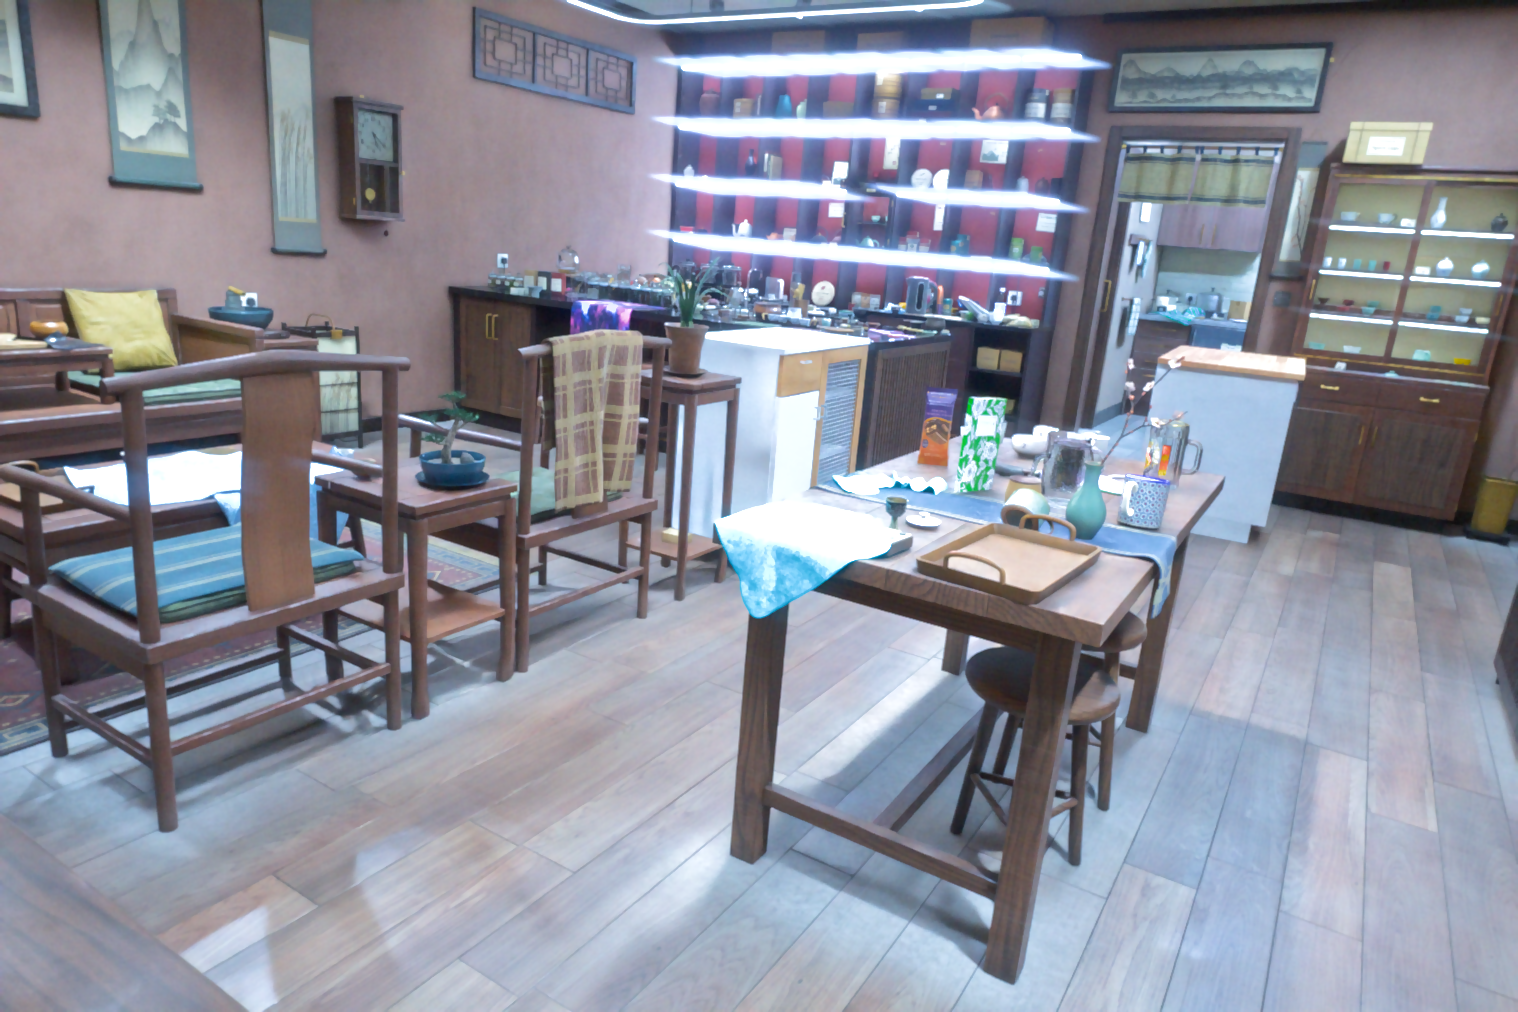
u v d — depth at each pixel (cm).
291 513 209.5
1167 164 600.4
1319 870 216.6
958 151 640.1
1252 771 257.7
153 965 60.1
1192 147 588.6
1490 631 379.6
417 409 594.7
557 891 190.5
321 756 230.7
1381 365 532.4
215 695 255.0
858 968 176.4
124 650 191.0
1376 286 548.6
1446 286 531.7
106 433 377.1
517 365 582.4
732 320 507.1
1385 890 211.3
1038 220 640.4
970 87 635.2
